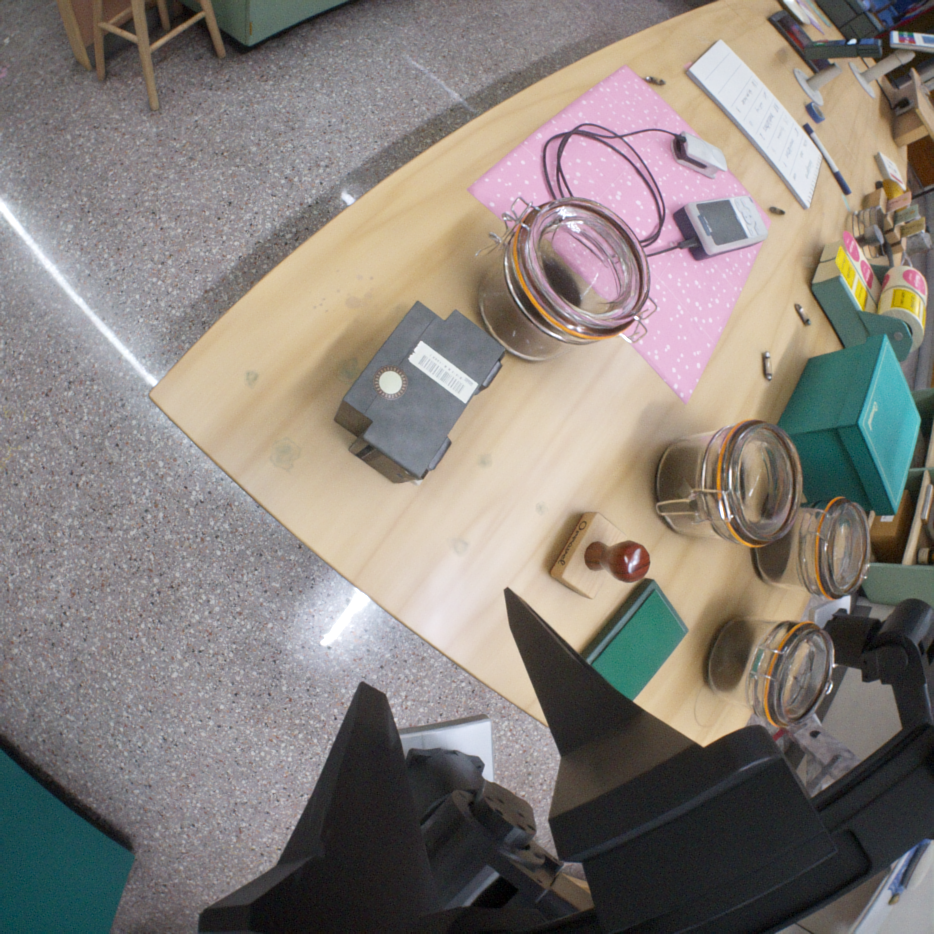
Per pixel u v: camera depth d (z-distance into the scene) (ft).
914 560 5.370
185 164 3.554
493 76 4.740
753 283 1.519
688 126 1.499
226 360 0.937
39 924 1.366
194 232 3.587
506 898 0.578
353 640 3.866
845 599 1.566
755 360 1.480
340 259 1.032
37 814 2.217
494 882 0.566
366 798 0.353
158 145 3.454
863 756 4.669
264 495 0.950
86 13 2.449
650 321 1.319
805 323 1.625
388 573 1.027
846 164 2.052
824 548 1.137
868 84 2.645
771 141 1.678
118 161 3.313
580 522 1.164
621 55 1.426
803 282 1.654
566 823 0.165
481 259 1.151
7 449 2.926
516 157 1.211
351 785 0.351
